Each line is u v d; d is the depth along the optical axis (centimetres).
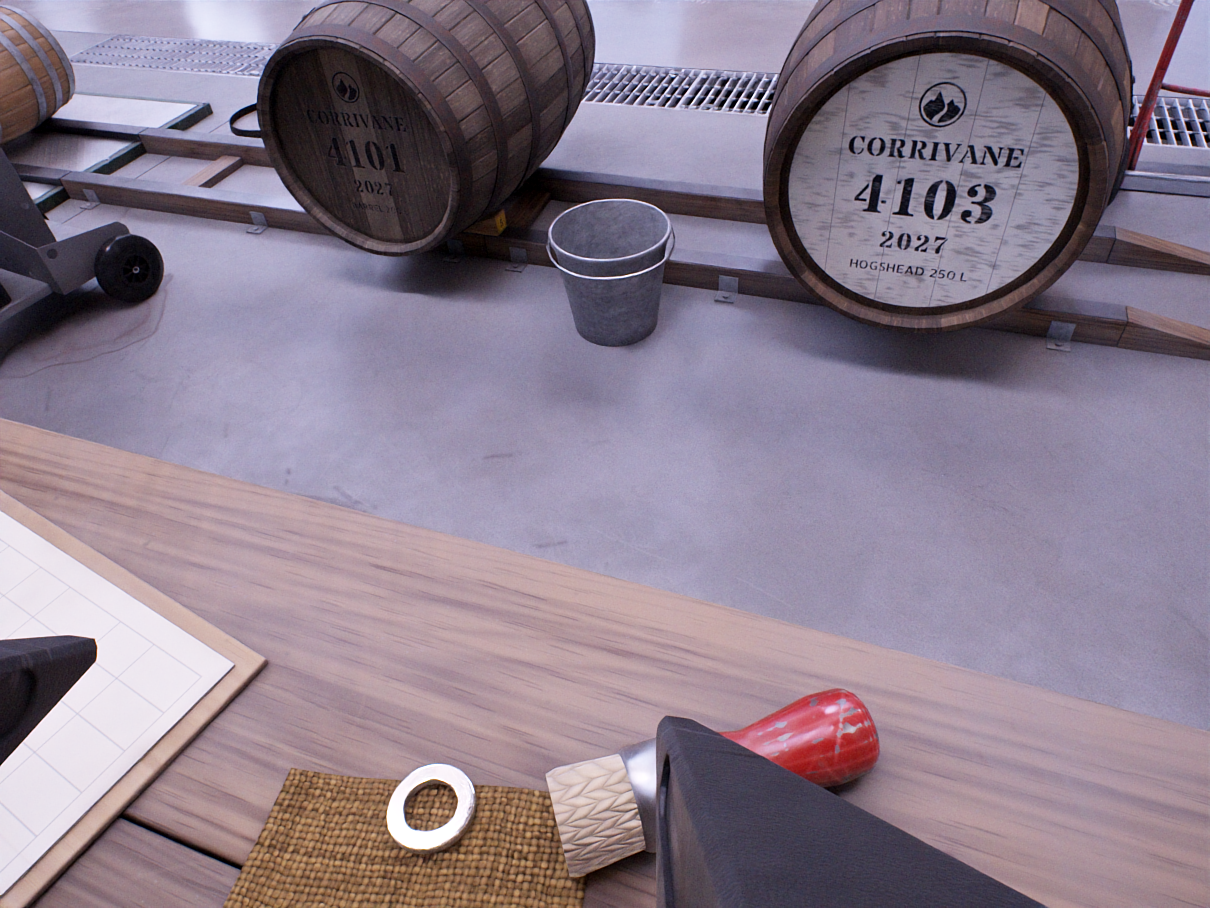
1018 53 131.2
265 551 42.3
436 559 41.1
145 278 225.4
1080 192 145.6
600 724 34.1
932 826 30.3
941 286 166.9
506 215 243.3
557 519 158.6
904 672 34.9
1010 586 140.3
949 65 139.2
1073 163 142.7
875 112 148.6
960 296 166.9
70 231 234.3
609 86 322.6
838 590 142.2
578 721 34.3
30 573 41.6
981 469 160.4
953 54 137.9
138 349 210.8
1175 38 206.1
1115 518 149.4
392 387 192.0
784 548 149.6
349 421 184.2
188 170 290.0
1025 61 131.6
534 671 36.1
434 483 168.0
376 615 38.9
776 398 179.8
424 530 42.6
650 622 37.6
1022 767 31.6
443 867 30.3
